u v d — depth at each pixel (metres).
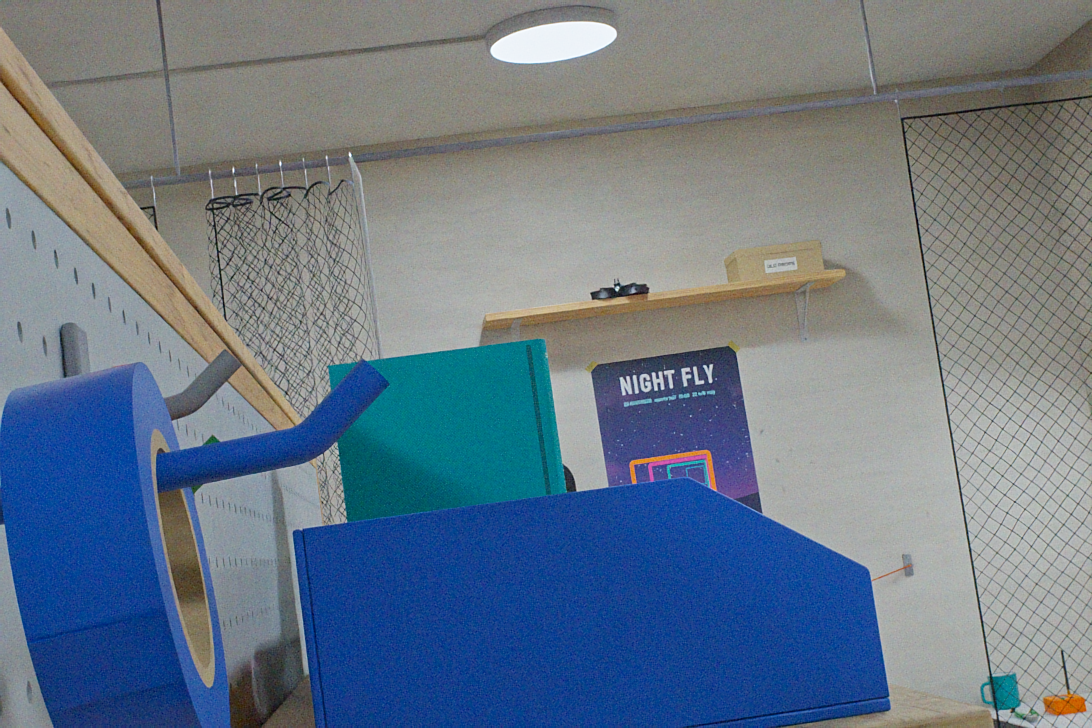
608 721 0.483
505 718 0.480
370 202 4.786
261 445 0.263
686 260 4.831
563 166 4.840
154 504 0.243
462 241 4.791
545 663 0.484
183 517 0.279
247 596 0.786
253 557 0.842
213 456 0.262
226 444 0.263
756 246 4.851
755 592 0.492
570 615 0.486
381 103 4.397
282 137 4.599
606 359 4.778
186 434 0.633
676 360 4.791
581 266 4.807
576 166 4.843
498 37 3.863
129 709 0.236
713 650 0.488
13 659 0.321
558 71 4.326
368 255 3.229
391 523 0.485
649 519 0.492
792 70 4.636
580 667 0.484
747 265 4.666
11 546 0.231
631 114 4.874
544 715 0.482
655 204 4.846
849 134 4.914
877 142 4.917
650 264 4.822
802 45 4.399
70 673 0.231
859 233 4.879
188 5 3.461
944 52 4.668
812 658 0.491
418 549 0.484
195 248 4.734
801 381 4.811
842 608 0.493
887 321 4.851
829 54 4.523
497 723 0.480
